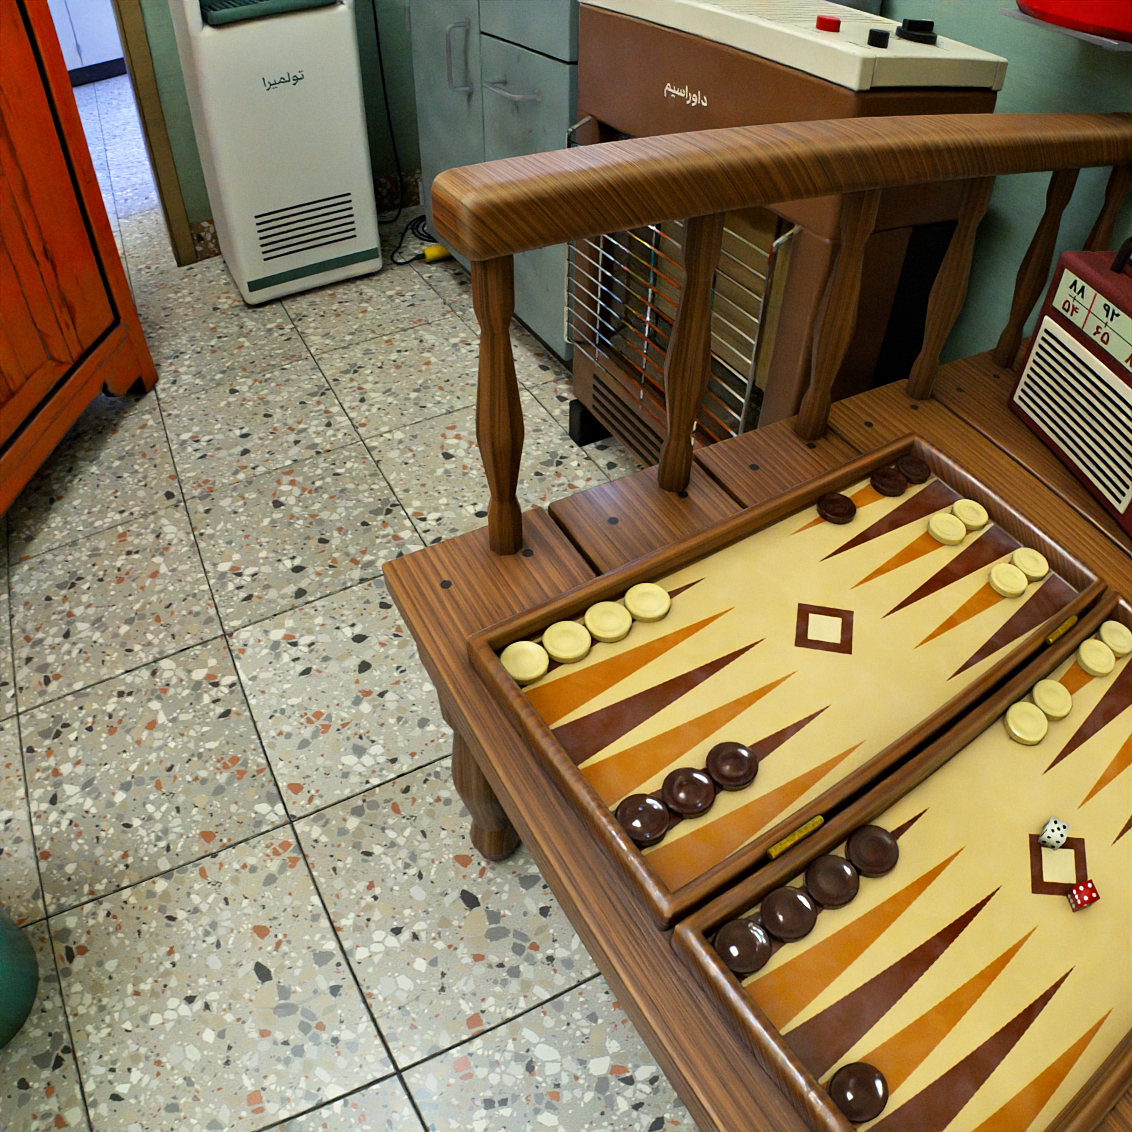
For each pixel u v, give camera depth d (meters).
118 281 1.274
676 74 0.768
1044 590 0.532
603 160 0.394
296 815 0.865
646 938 0.380
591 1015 0.721
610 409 1.185
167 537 1.164
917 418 0.681
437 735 0.942
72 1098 0.631
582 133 0.969
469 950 0.766
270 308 1.641
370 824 0.861
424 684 0.992
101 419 1.377
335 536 1.167
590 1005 0.728
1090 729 0.450
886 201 0.686
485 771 0.556
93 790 0.871
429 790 0.892
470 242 0.378
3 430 1.052
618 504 0.597
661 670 0.486
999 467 0.637
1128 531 0.576
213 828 0.848
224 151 1.373
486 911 0.796
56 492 1.238
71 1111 0.623
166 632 1.039
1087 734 0.448
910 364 0.877
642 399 1.038
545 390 1.421
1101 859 0.390
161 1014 0.699
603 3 0.817
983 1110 0.305
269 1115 0.640
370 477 1.257
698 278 0.484
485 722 0.468
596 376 1.186
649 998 0.359
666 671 0.486
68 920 0.758
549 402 1.396
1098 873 0.384
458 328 1.568
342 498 1.224
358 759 0.917
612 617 0.506
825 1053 0.331
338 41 1.334
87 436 1.342
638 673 0.485
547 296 1.267
